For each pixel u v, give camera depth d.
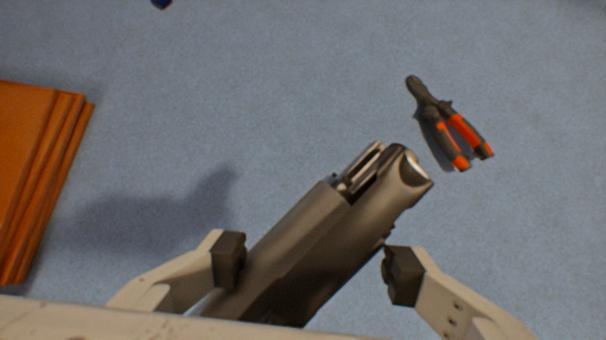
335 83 0.384
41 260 0.325
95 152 0.357
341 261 0.083
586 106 0.380
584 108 0.379
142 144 0.360
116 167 0.353
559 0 0.422
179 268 0.070
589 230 0.340
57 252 0.328
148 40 0.398
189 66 0.388
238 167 0.354
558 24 0.411
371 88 0.383
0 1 0.411
